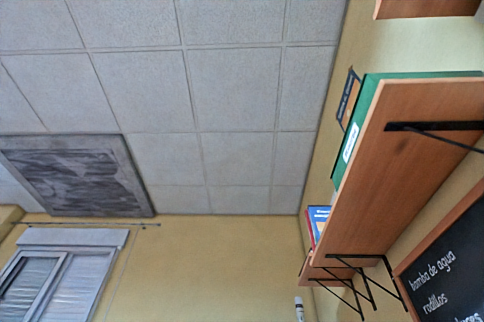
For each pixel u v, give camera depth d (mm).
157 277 2097
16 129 1891
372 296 1023
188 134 1867
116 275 2122
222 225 2469
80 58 1496
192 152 1990
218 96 1641
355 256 937
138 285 2051
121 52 1463
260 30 1355
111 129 1859
